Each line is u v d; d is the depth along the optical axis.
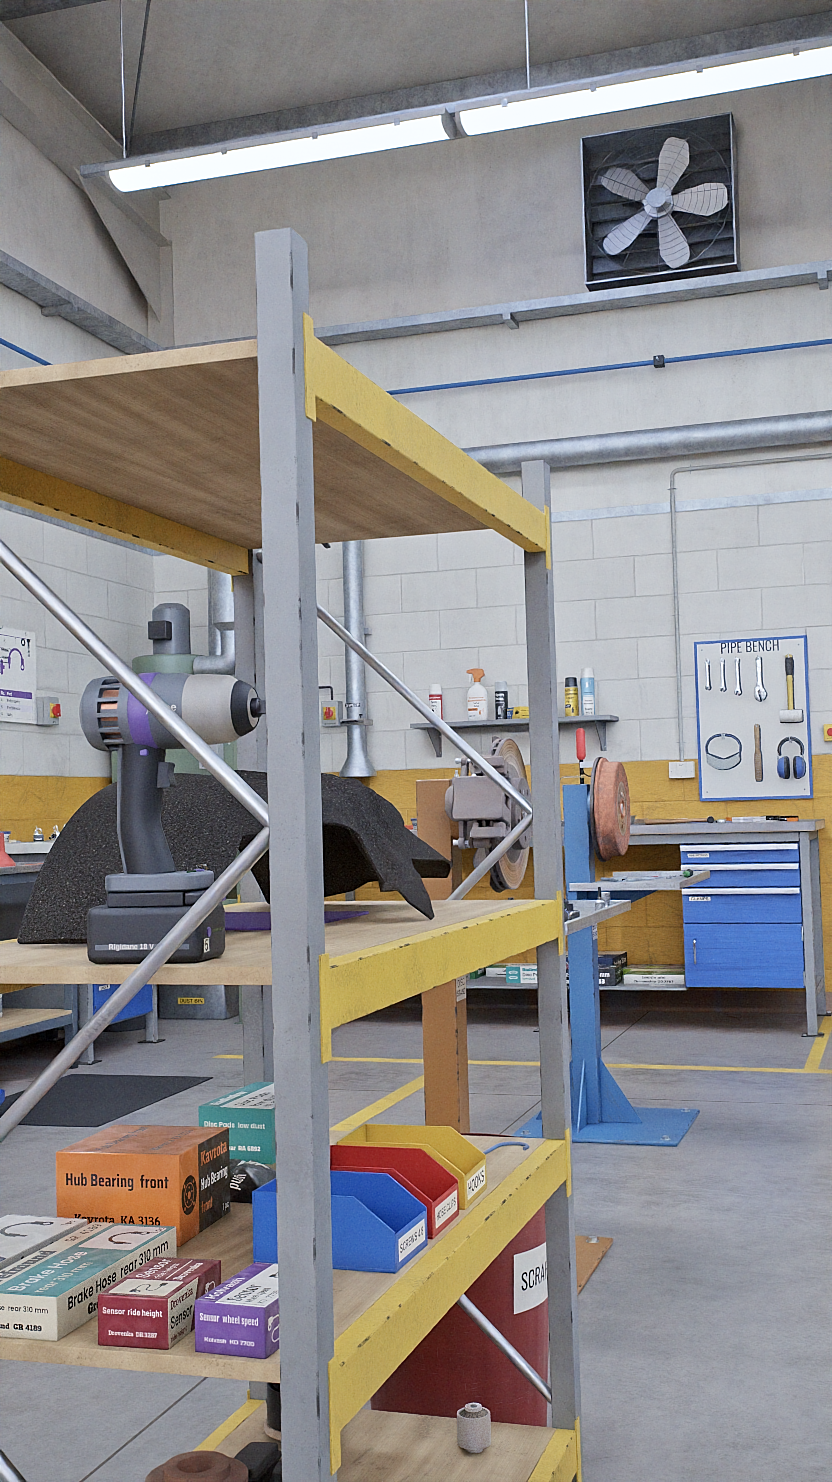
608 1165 4.250
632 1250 3.440
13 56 7.027
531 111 5.982
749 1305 3.050
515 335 7.720
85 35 7.176
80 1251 1.556
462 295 7.813
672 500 7.423
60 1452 2.444
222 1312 1.362
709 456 7.403
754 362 7.356
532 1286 2.405
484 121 6.049
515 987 6.893
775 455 7.309
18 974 1.426
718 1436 2.432
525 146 7.744
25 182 7.230
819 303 7.276
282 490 1.321
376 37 7.175
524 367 7.700
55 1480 2.343
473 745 7.701
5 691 6.851
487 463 7.559
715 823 6.600
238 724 1.419
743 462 7.328
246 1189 1.899
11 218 7.100
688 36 7.165
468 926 1.765
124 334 7.736
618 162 7.552
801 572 7.250
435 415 7.832
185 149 6.468
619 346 7.558
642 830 6.676
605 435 7.401
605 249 7.563
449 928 1.734
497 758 3.206
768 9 6.969
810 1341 2.843
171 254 8.309
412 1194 1.710
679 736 7.369
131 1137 1.808
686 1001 7.332
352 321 7.990
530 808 2.242
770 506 7.306
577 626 7.565
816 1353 2.781
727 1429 2.457
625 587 7.500
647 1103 5.109
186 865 1.672
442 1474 2.040
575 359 7.622
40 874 1.679
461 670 7.736
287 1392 1.287
